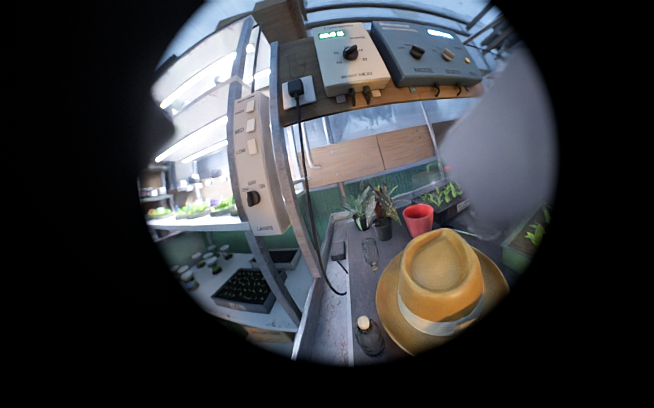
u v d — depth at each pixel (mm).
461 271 108
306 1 863
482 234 215
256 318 190
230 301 203
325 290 215
